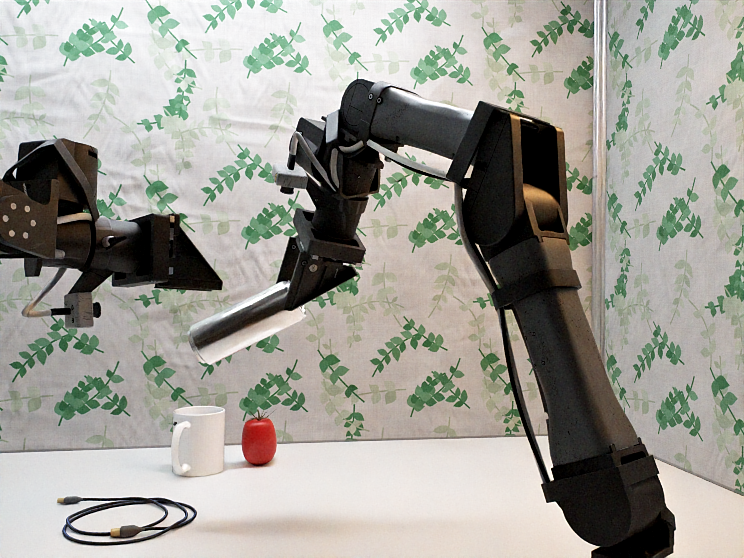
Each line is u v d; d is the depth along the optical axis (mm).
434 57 1364
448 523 869
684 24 1157
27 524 856
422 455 1222
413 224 1353
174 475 1079
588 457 559
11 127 1226
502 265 624
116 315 1254
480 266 632
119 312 1254
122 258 727
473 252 633
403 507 931
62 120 1241
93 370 1246
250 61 1300
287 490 1004
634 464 558
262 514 897
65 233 683
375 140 800
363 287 1334
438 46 1366
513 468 1141
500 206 612
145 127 1266
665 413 1194
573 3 1417
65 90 1242
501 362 1383
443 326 1362
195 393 1277
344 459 1188
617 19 1370
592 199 1419
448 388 1363
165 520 872
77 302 697
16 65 1228
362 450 1255
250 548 780
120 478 1061
